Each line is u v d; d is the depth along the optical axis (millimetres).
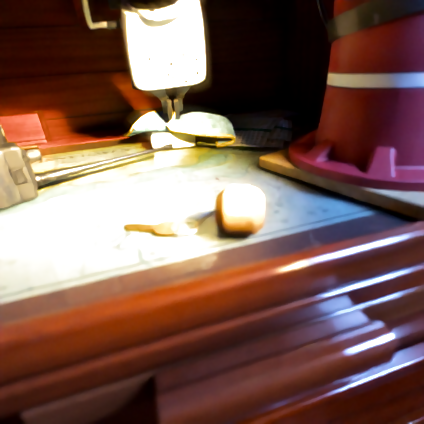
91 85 641
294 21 670
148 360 150
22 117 545
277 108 794
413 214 234
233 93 740
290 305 167
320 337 167
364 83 263
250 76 735
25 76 600
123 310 134
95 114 672
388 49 242
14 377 130
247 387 139
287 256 161
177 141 469
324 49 591
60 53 600
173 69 378
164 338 151
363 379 252
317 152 306
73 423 153
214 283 146
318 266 159
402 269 188
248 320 161
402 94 249
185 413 131
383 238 171
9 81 595
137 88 414
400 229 178
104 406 155
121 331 137
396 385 269
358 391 251
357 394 253
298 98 712
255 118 566
